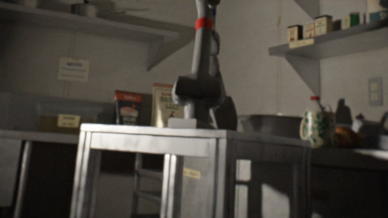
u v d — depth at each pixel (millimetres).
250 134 998
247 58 2954
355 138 1493
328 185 1162
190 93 1206
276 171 1351
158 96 3087
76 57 3128
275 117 1736
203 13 1396
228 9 3287
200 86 1206
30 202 2821
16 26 3016
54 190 2890
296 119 1736
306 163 1161
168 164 1410
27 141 2342
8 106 2876
